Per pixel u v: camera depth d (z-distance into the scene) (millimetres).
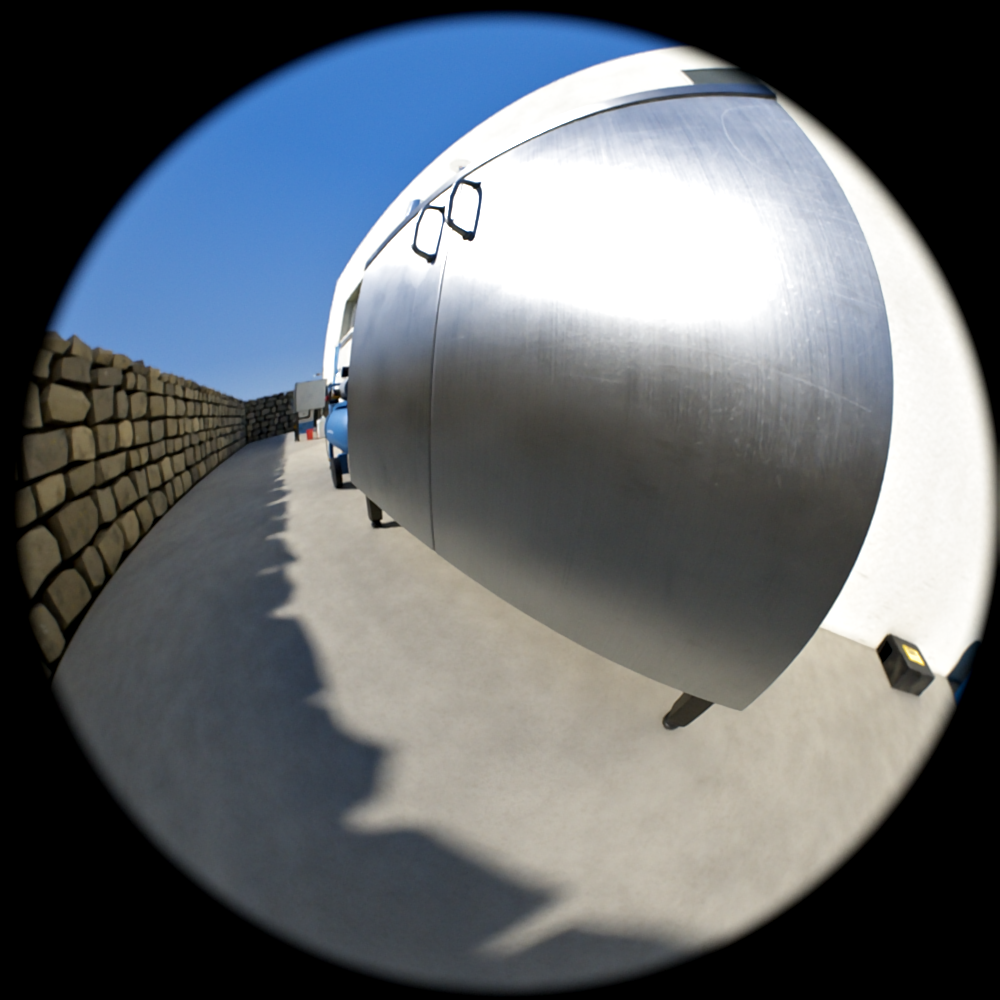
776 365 78
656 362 145
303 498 969
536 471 245
